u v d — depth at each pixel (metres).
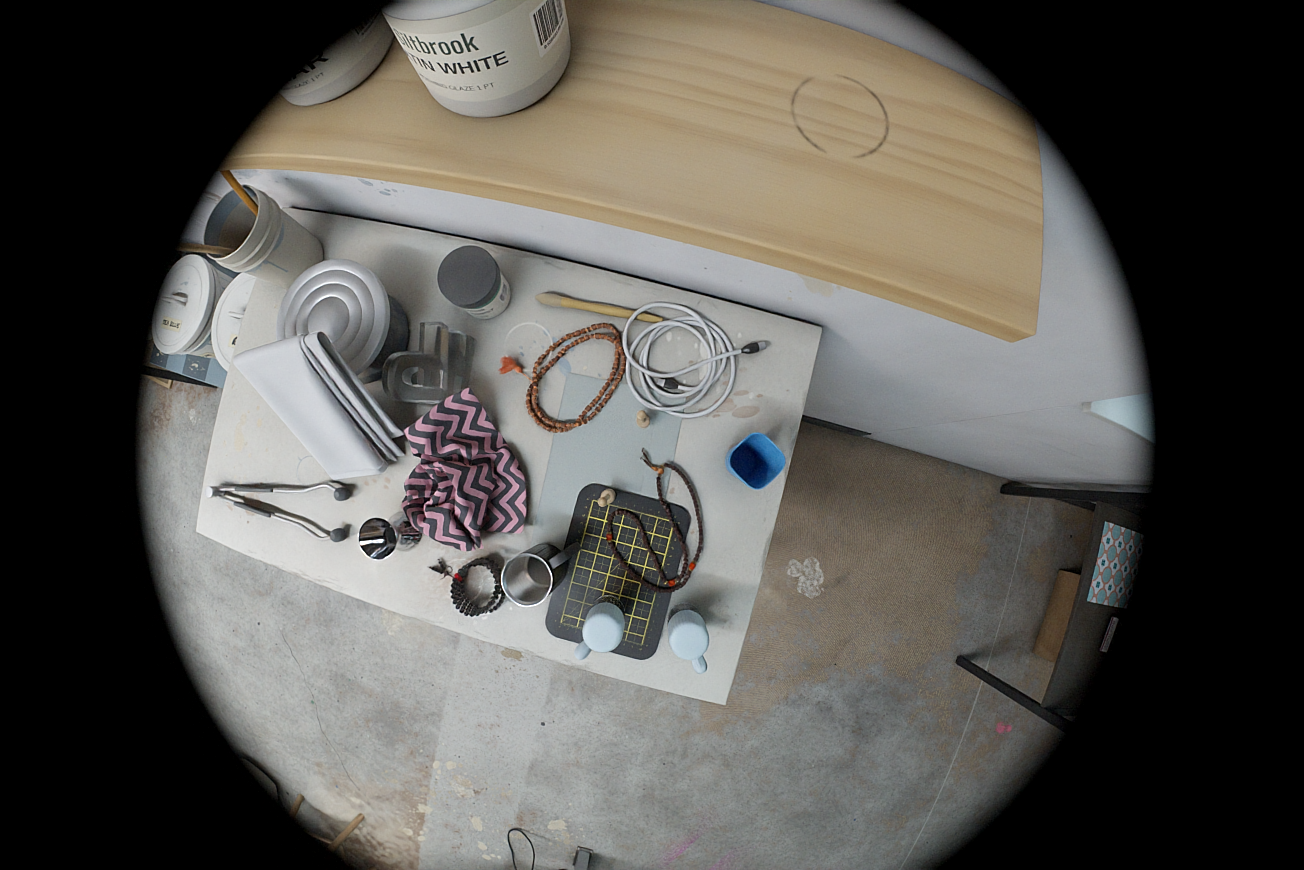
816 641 1.506
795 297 0.624
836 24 0.220
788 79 0.219
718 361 0.676
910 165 0.217
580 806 1.490
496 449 0.658
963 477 1.522
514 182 0.218
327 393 0.539
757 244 0.217
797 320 0.703
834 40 0.220
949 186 0.216
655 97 0.219
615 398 0.675
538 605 0.666
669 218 0.216
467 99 0.201
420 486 0.629
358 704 1.507
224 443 0.678
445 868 1.481
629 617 0.660
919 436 1.272
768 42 0.220
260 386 0.515
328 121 0.220
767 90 0.219
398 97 0.220
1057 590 1.479
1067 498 1.207
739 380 0.675
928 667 1.499
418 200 0.605
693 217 0.216
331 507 0.673
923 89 0.218
